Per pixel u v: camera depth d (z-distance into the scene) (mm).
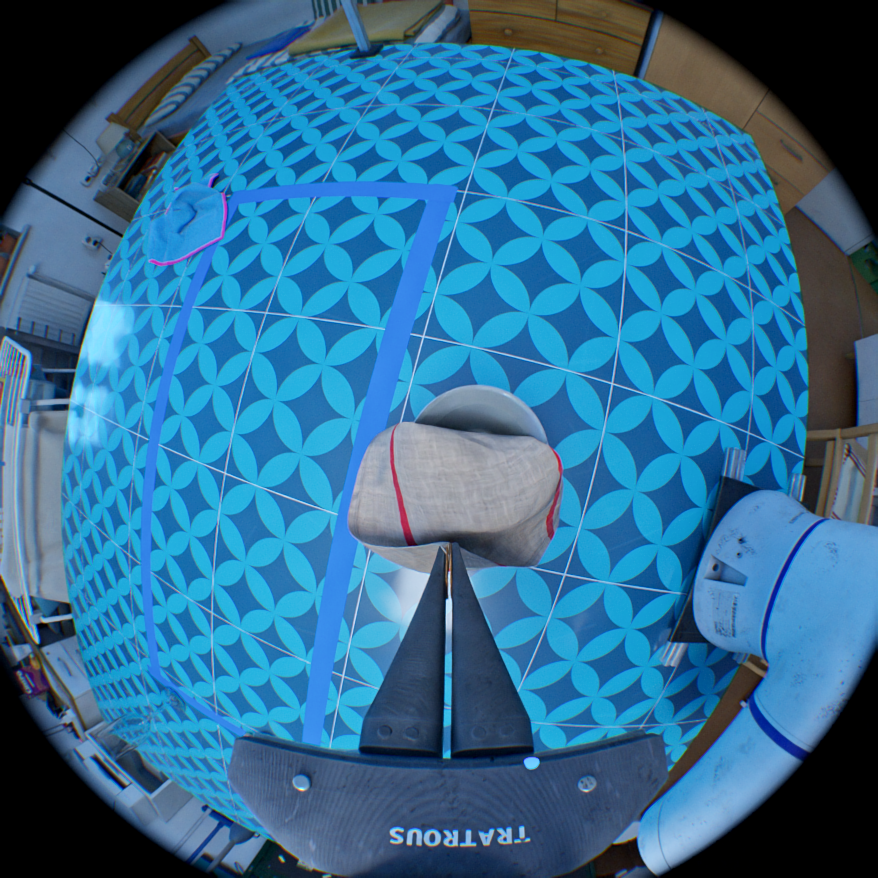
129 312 445
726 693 971
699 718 305
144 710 428
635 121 346
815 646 110
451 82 387
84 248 1161
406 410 374
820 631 112
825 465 636
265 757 73
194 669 404
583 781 61
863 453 544
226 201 425
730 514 292
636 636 332
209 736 402
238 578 394
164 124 988
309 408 388
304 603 381
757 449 319
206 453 405
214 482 402
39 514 505
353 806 60
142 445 424
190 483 408
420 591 365
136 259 453
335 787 66
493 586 356
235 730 393
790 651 138
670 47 428
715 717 966
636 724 322
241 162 429
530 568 352
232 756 72
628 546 339
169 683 413
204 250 424
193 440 409
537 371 359
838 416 934
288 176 411
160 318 430
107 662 444
